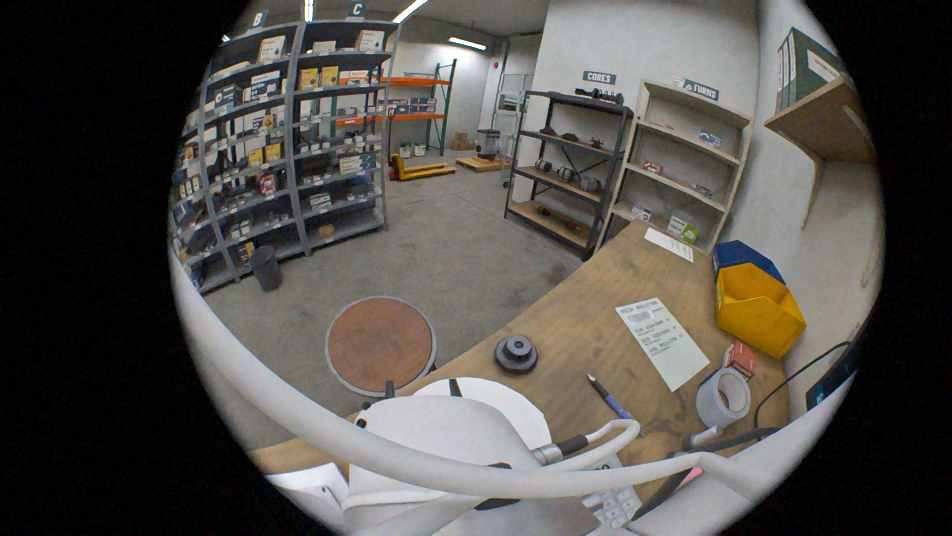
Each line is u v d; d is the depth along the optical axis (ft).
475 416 0.213
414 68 13.902
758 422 0.446
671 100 5.337
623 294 1.557
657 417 0.703
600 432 0.240
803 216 1.242
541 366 0.974
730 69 3.635
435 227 7.611
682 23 3.935
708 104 3.917
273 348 1.996
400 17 8.122
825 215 0.777
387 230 6.829
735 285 1.612
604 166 7.711
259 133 2.213
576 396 0.837
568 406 0.787
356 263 5.100
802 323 0.678
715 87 4.272
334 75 3.330
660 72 5.290
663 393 0.827
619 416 0.734
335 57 3.157
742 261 1.602
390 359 1.450
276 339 2.198
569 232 7.952
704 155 5.315
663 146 6.149
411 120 16.348
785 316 0.821
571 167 8.564
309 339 2.708
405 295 4.708
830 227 0.672
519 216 8.638
